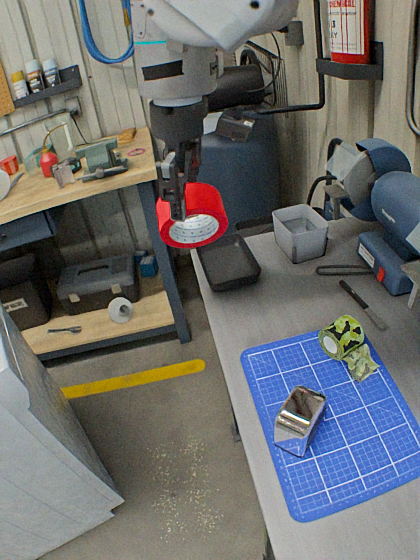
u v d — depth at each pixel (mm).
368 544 333
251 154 1283
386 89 758
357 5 621
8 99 1330
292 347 582
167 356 1711
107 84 1436
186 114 393
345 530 355
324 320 618
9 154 1534
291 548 351
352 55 715
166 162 414
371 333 579
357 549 332
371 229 807
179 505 1167
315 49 1025
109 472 1293
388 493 377
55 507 918
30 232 1219
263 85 1103
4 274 1771
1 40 1153
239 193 1383
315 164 1377
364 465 413
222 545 1033
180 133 409
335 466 421
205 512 1136
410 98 666
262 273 737
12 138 1492
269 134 1290
